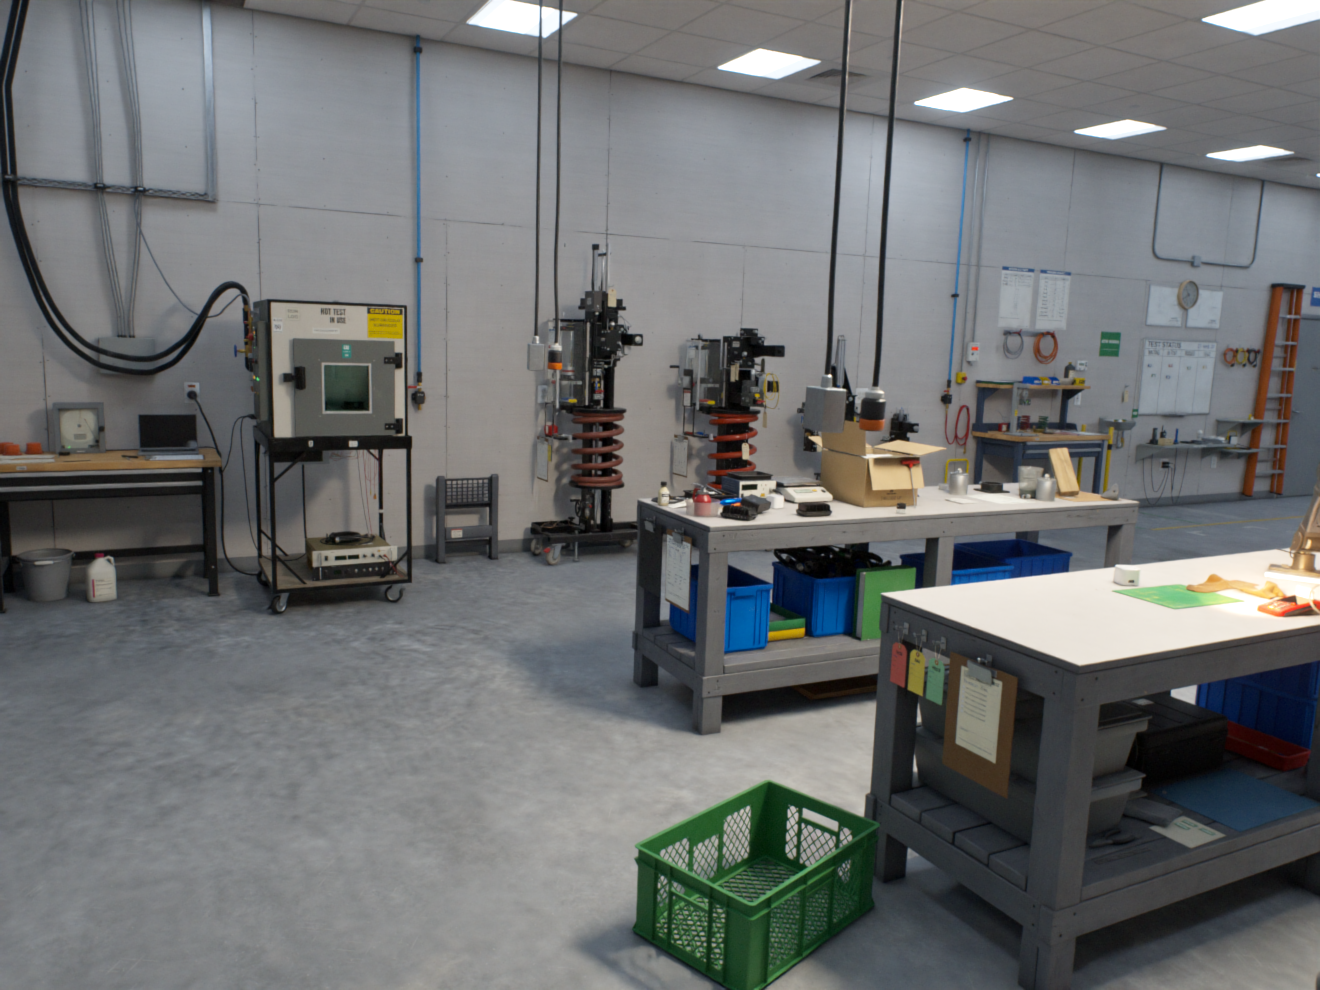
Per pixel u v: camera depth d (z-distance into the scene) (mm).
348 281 6607
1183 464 10867
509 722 4134
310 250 6471
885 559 7591
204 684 4465
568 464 7530
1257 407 11243
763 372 7418
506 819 3300
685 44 6548
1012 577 4989
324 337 5474
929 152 8650
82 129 5806
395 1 5886
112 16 5791
